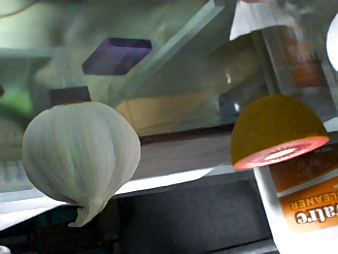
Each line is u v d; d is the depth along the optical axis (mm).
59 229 2697
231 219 2027
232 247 2016
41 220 5300
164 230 2171
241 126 253
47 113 196
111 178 197
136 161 203
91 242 2696
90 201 200
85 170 188
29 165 198
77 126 187
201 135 284
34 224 2655
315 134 236
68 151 186
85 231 2716
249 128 247
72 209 5480
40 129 192
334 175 365
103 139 187
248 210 1996
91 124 188
